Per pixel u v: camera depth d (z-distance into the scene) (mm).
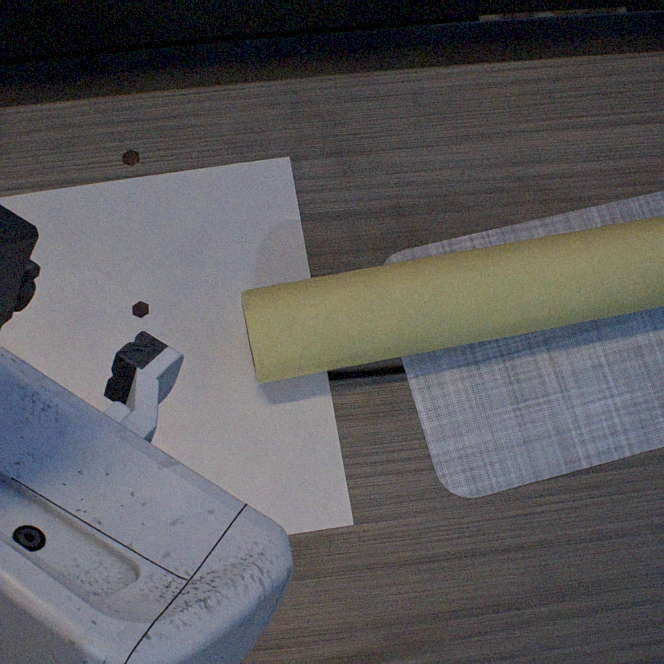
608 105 795
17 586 301
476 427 715
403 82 796
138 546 334
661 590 686
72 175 766
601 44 856
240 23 833
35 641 305
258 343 681
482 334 704
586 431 716
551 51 852
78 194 761
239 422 713
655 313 744
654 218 722
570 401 722
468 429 715
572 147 783
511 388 724
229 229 755
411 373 726
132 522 339
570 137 786
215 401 717
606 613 681
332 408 718
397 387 724
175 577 330
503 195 770
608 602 683
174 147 775
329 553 689
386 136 782
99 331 730
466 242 756
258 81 836
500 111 791
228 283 743
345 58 845
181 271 745
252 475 703
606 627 678
